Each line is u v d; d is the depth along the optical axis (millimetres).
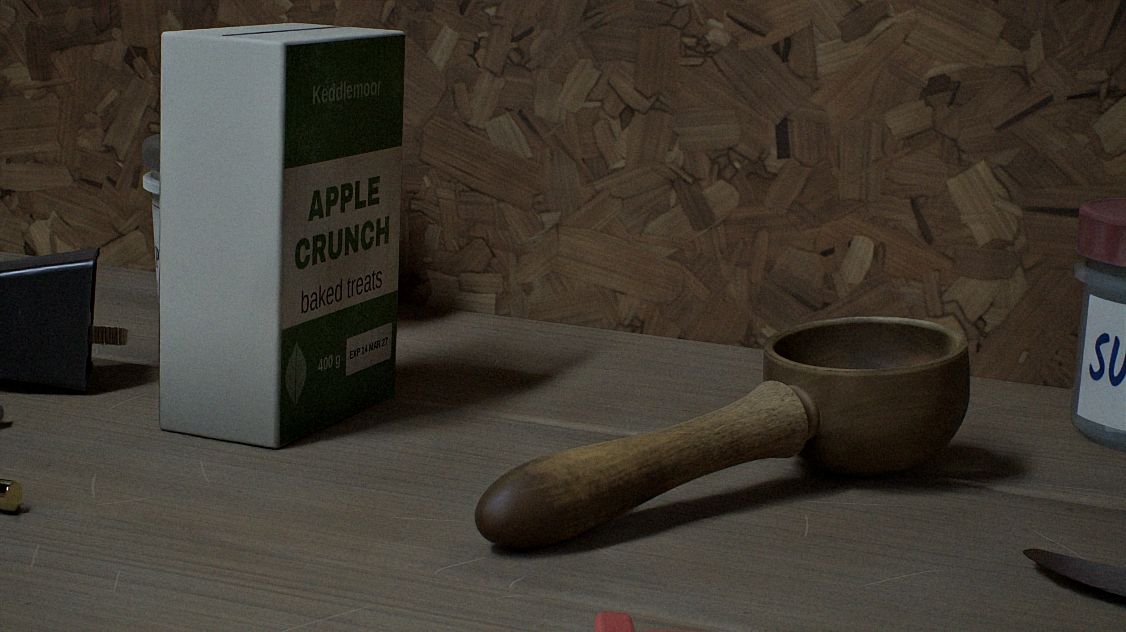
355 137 748
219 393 728
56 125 1067
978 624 578
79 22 1050
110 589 572
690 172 937
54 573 583
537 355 896
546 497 614
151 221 1055
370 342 781
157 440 729
